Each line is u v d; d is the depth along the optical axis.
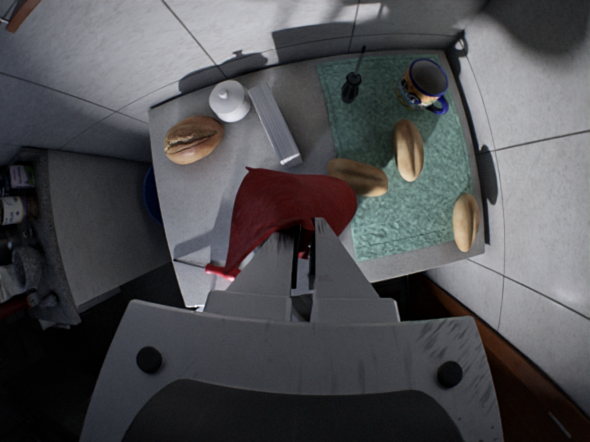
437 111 0.413
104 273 0.669
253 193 0.163
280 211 0.110
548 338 0.260
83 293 0.557
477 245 0.485
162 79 0.426
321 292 0.078
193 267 0.559
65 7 0.133
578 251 0.204
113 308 1.496
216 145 0.496
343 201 0.251
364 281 0.081
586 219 0.183
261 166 0.516
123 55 0.298
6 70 0.145
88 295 0.575
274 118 0.380
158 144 0.533
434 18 0.323
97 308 1.523
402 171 0.450
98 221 0.681
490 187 0.451
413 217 0.492
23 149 0.375
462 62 0.406
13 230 0.467
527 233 0.341
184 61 0.390
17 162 0.395
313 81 0.482
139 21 0.237
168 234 0.557
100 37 0.227
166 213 0.551
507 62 0.270
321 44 0.432
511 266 0.401
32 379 1.228
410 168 0.438
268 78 0.490
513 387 0.339
